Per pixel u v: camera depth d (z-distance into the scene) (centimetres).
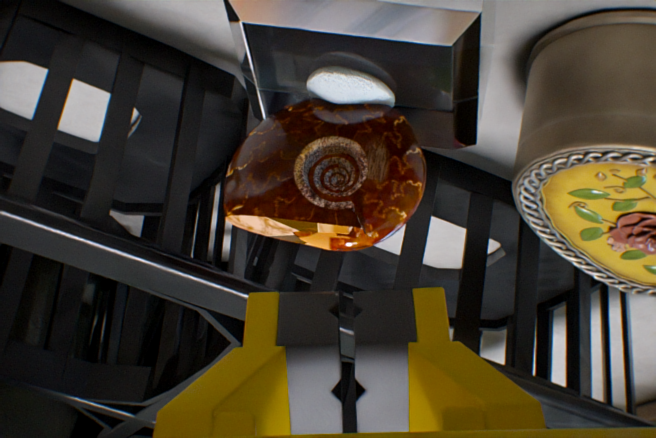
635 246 30.5
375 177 26.4
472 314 34.2
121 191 41.1
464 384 19.3
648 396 49.4
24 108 38.2
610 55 28.2
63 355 40.3
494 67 31.5
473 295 34.4
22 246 29.5
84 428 46.5
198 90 33.5
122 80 32.5
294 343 20.5
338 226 25.8
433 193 35.1
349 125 26.9
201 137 36.8
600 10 28.8
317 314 21.2
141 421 41.1
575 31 29.0
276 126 27.1
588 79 28.2
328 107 27.2
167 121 36.3
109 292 50.7
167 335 39.1
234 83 34.1
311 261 43.1
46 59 34.6
